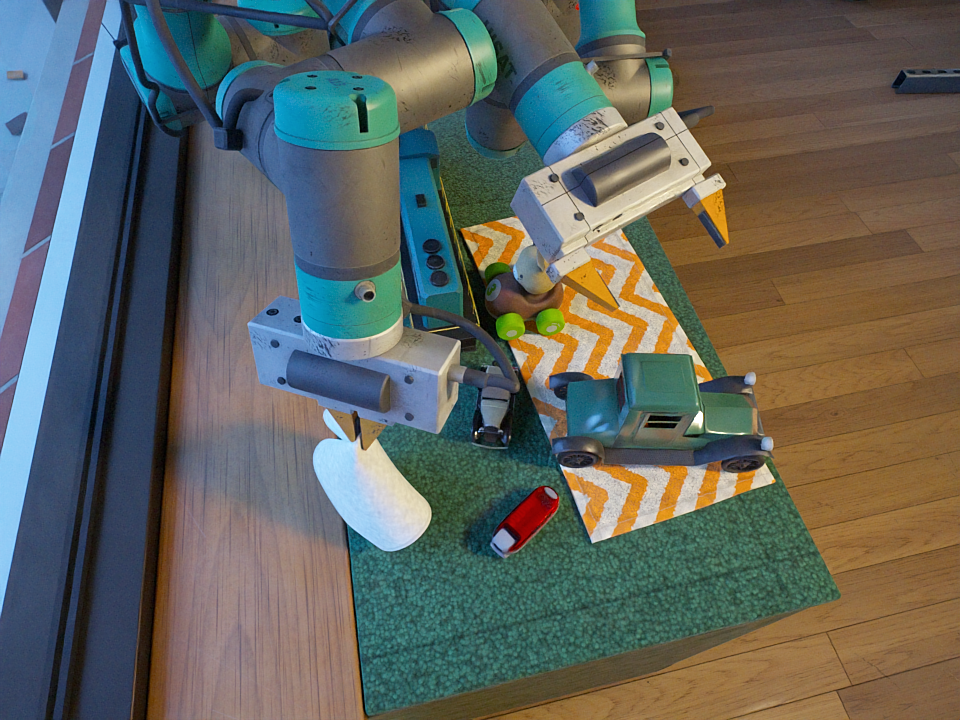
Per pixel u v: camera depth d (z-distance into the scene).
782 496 0.569
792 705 0.977
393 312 0.372
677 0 2.206
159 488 0.560
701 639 0.571
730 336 1.379
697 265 1.496
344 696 0.473
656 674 0.998
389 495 0.480
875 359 1.351
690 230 1.562
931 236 1.566
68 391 0.595
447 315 0.402
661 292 0.703
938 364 1.347
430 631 0.499
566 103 0.419
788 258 1.515
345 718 0.465
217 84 0.620
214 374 0.631
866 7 2.204
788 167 1.706
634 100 0.527
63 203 0.802
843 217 1.600
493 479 0.573
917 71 1.872
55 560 0.507
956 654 1.023
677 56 2.005
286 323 0.399
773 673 1.002
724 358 1.345
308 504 0.557
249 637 0.494
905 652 1.023
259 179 0.797
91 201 0.742
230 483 0.566
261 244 0.733
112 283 0.666
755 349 1.360
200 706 0.467
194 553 0.531
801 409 1.278
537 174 0.412
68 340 0.629
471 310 0.640
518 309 0.643
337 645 0.492
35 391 0.646
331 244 0.324
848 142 1.773
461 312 0.619
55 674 0.458
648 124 0.439
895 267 1.505
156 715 0.463
